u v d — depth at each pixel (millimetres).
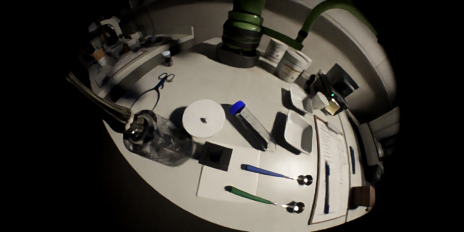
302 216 90
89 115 667
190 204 95
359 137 247
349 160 164
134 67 262
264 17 298
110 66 225
